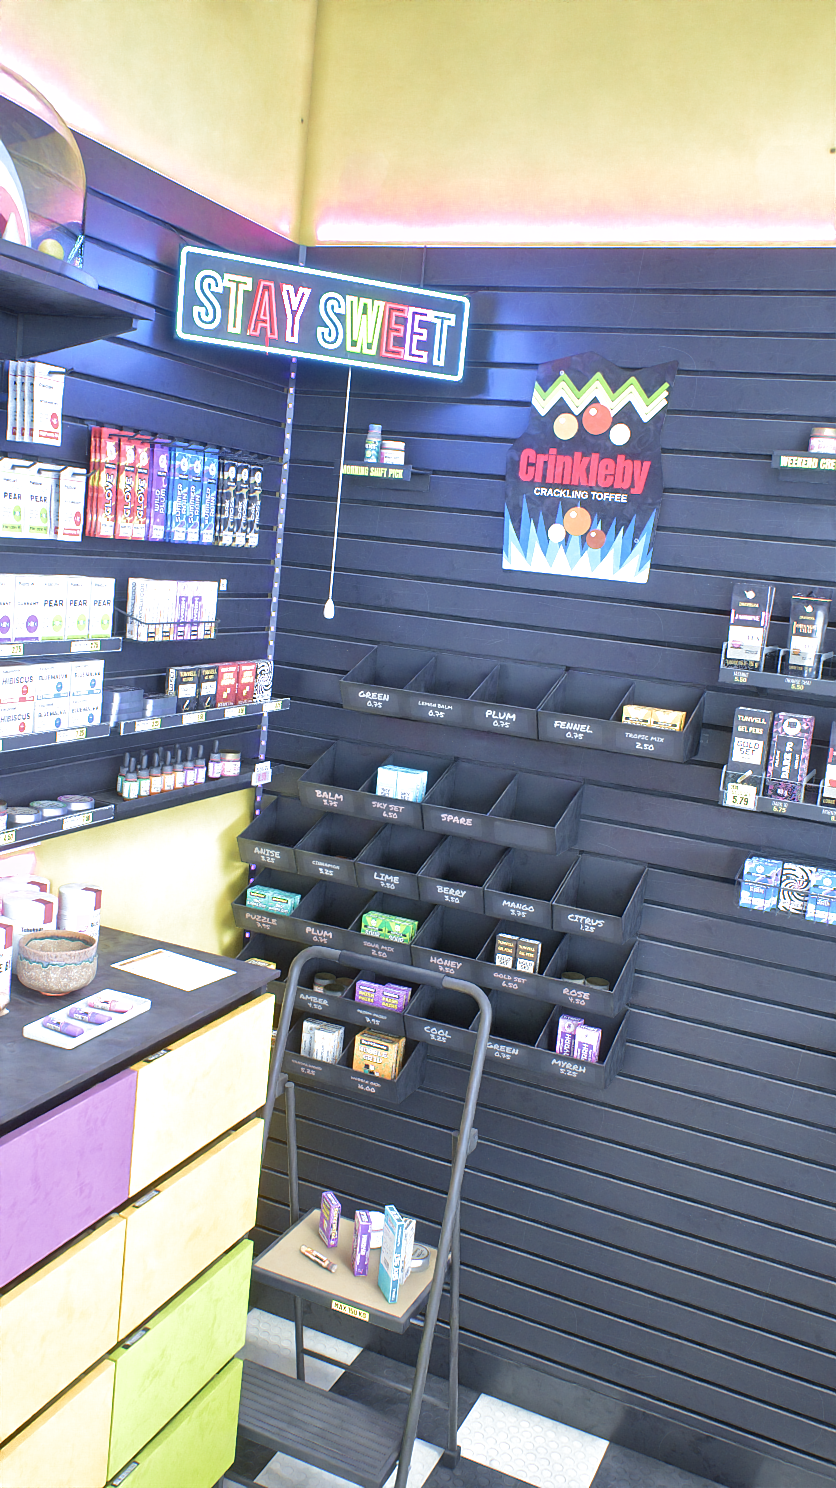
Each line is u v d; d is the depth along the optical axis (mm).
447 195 2744
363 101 2799
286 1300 3156
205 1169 2133
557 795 2751
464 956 2876
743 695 2593
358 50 2793
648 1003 2719
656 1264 2769
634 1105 2754
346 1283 2477
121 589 2462
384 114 2783
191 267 2431
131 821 2639
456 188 2735
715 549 2572
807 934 2589
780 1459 2704
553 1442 2830
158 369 2466
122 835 2618
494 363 2734
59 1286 1808
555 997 2642
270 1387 2531
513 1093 2864
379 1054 2839
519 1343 2918
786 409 2493
